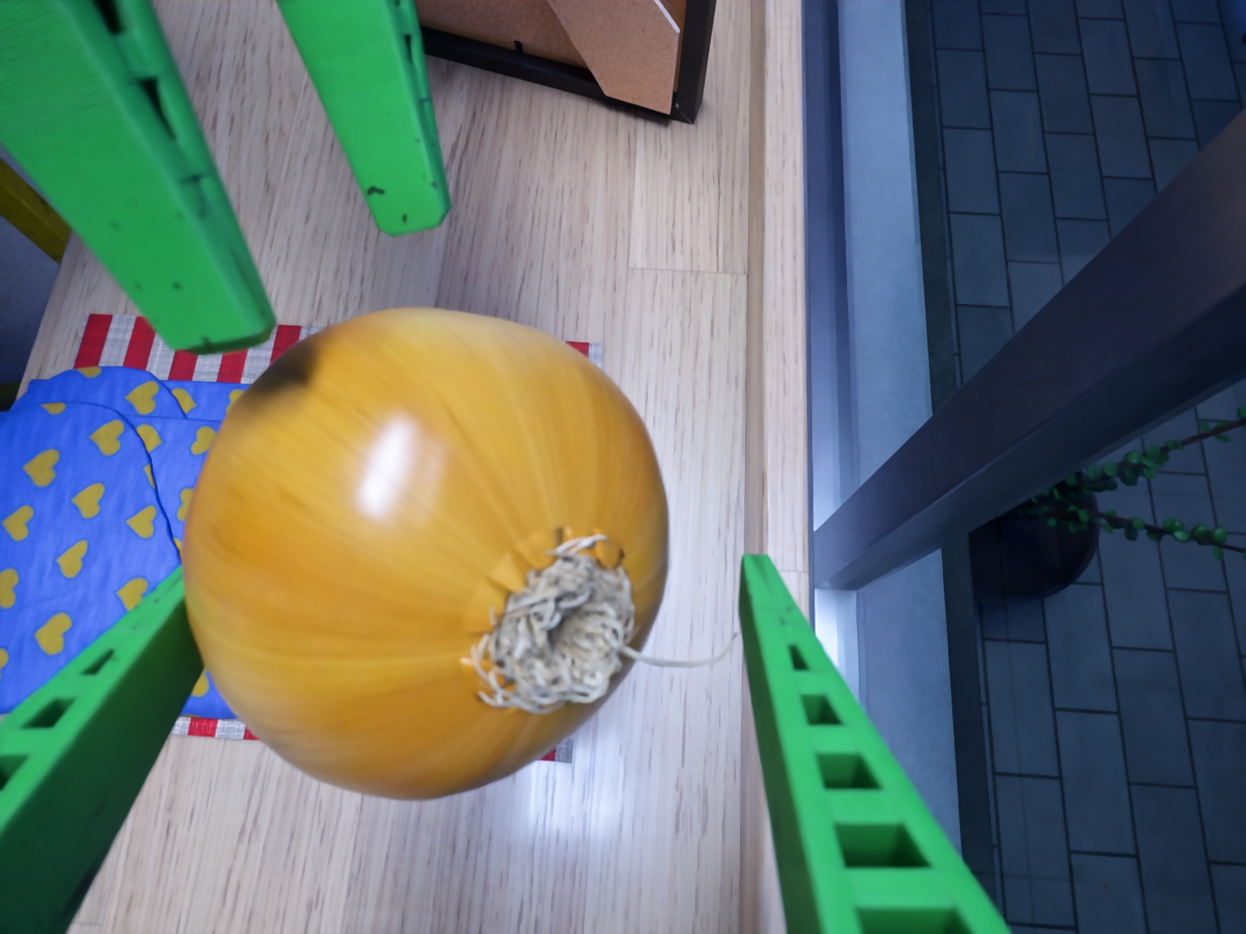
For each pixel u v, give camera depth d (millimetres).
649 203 398
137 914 299
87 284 385
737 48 429
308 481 88
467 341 100
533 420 97
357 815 309
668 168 405
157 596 112
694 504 348
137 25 68
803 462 307
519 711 98
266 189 402
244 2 442
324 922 298
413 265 388
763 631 101
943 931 72
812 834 76
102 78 65
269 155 409
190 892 301
